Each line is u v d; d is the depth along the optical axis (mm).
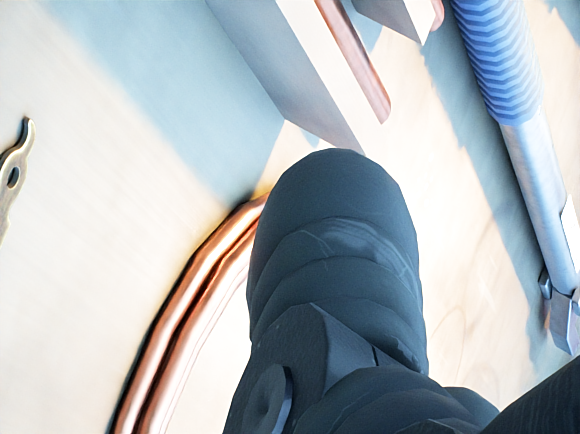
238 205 421
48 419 364
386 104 447
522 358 779
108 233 362
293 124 436
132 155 360
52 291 347
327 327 95
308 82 378
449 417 88
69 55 323
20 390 348
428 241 581
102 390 384
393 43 485
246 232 415
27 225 329
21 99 313
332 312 99
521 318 750
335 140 416
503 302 709
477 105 582
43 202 332
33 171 325
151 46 352
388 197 107
